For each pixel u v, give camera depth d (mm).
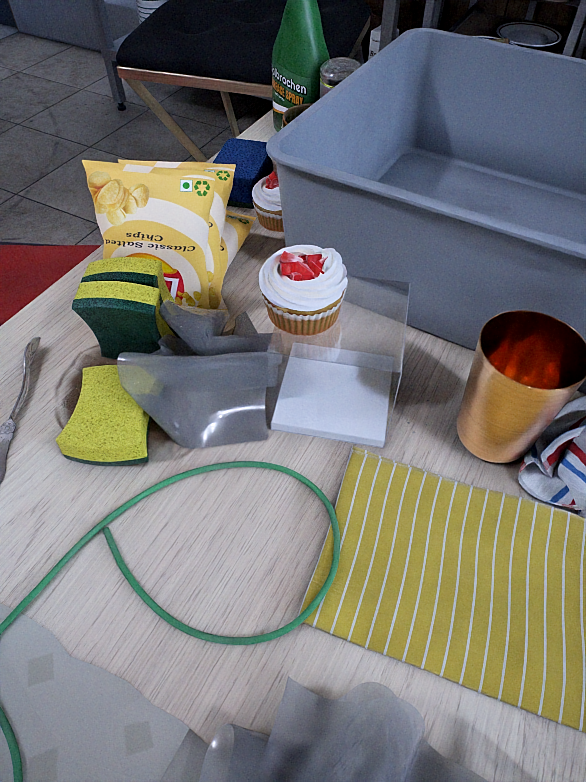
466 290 494
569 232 667
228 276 616
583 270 423
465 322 522
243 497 444
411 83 724
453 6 2091
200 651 371
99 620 383
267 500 442
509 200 710
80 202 2008
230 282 609
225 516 433
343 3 1122
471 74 689
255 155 704
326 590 383
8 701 351
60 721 344
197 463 463
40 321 567
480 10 1990
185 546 417
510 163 733
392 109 708
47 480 451
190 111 2468
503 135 716
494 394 394
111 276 476
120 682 358
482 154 744
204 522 430
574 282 434
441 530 423
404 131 767
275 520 431
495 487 452
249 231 624
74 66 2762
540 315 416
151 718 346
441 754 336
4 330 559
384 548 412
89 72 2719
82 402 467
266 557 412
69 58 2824
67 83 2638
